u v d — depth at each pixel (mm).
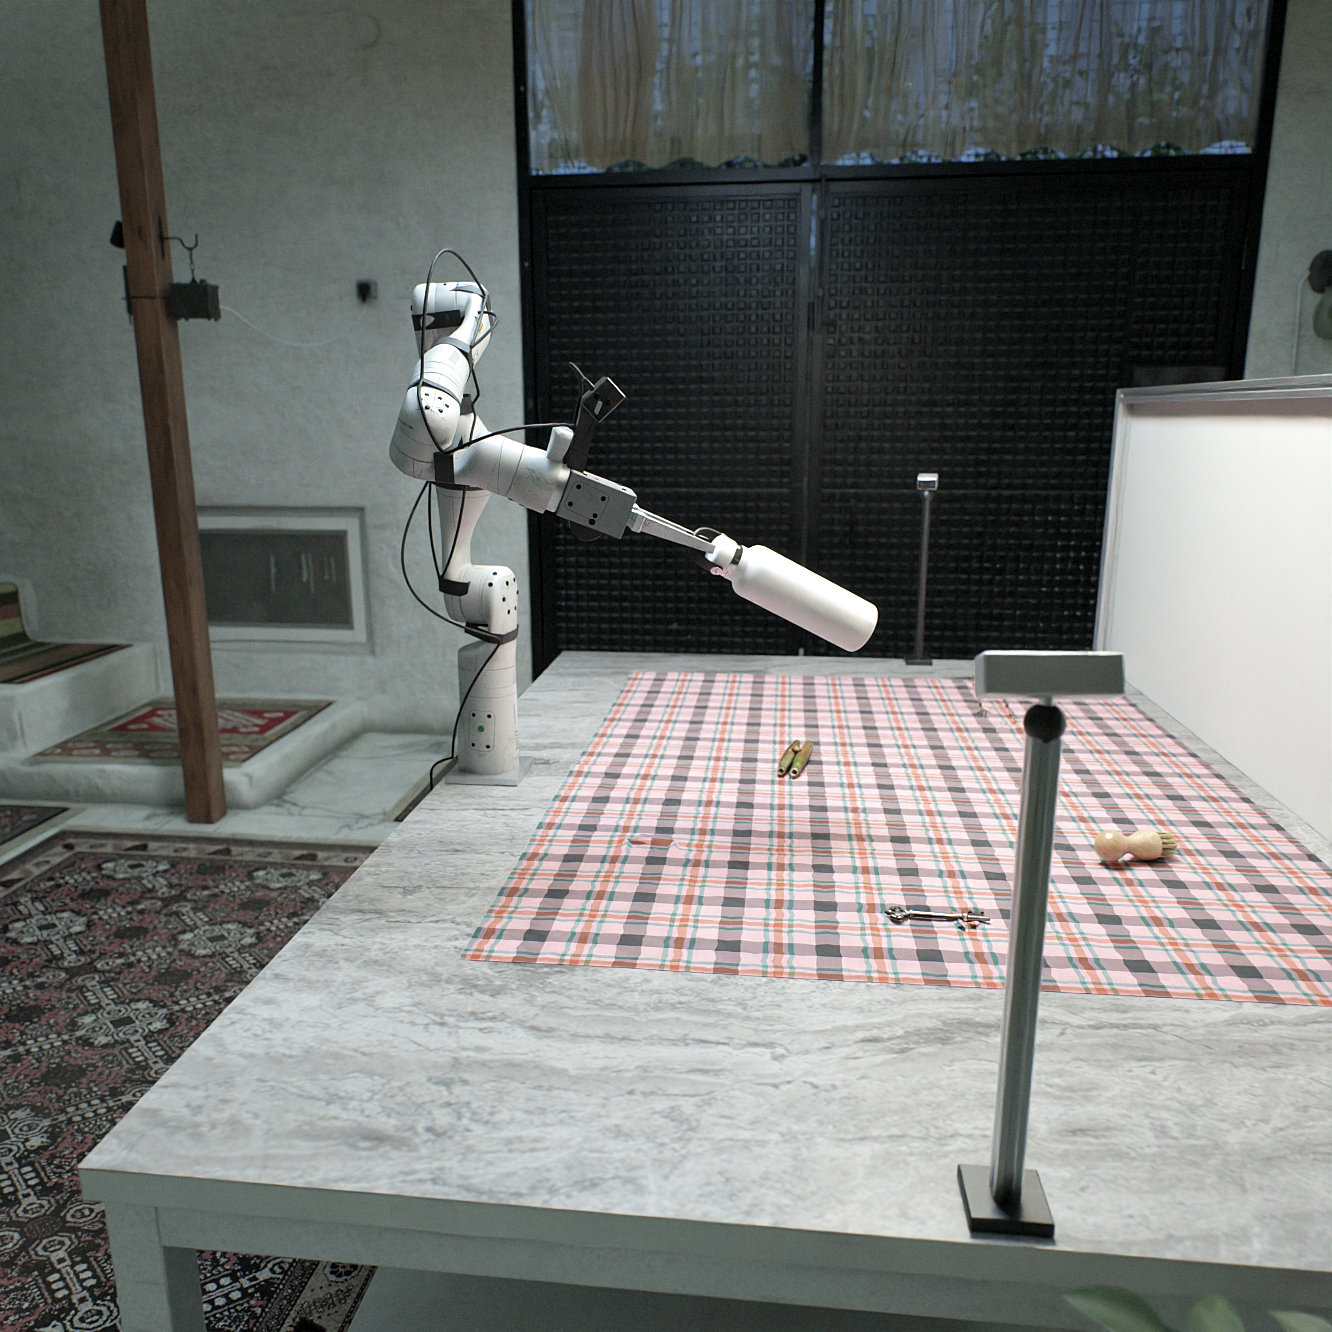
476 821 1559
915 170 3702
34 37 3961
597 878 1365
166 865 3108
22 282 4183
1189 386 1953
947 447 3907
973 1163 845
